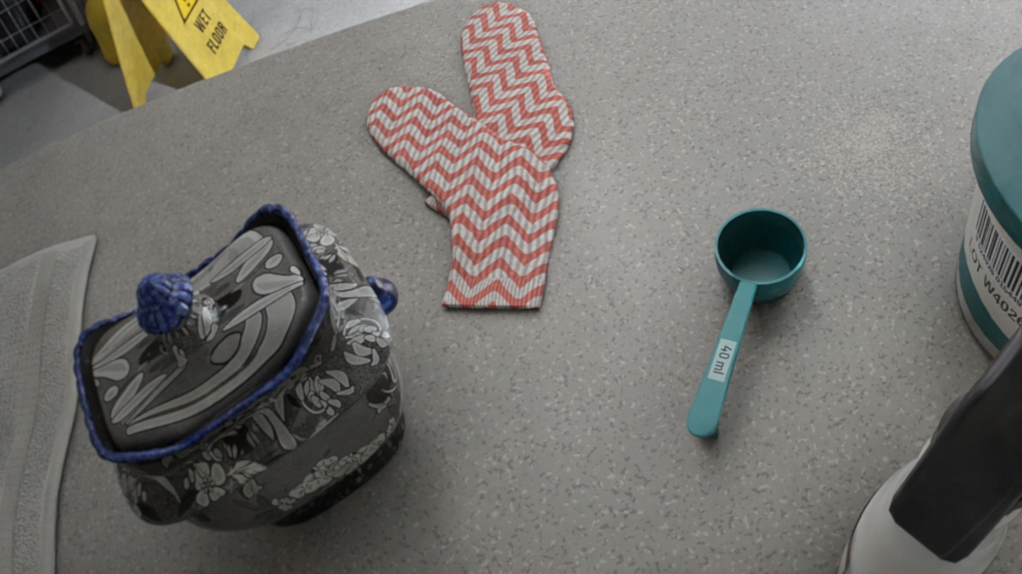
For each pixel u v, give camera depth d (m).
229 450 0.260
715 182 0.474
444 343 0.406
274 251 0.293
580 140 0.500
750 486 0.354
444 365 0.397
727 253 0.427
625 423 0.376
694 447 0.367
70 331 0.397
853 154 0.485
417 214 0.464
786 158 0.485
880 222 0.451
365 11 2.128
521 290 0.421
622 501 0.350
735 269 0.431
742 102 0.517
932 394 0.380
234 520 0.279
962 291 0.402
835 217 0.454
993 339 0.379
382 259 0.443
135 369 0.254
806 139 0.495
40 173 0.502
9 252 0.447
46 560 0.297
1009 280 0.341
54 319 0.404
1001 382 0.153
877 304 0.416
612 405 0.382
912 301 0.416
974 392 0.154
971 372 0.387
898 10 0.577
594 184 0.476
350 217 0.464
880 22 0.568
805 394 0.384
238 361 0.264
